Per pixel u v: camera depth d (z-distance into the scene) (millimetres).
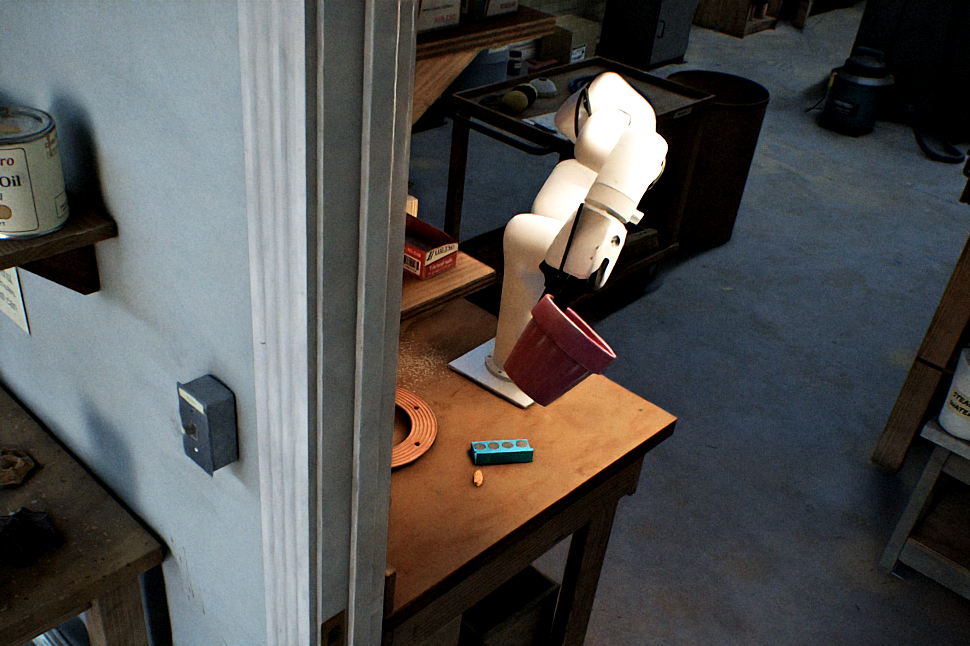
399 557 1464
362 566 1199
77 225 1182
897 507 3021
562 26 6292
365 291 959
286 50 810
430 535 1508
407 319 1130
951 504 2801
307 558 1142
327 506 1105
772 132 5715
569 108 1787
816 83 6571
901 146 5688
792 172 5226
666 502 2958
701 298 4014
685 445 3196
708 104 3626
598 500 1803
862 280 4257
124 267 1232
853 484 3097
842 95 5657
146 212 1132
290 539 1148
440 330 1995
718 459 3149
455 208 3653
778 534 2879
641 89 3722
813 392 3509
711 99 3624
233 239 1014
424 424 1702
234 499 1262
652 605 2612
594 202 1458
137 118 1062
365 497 1131
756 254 4386
